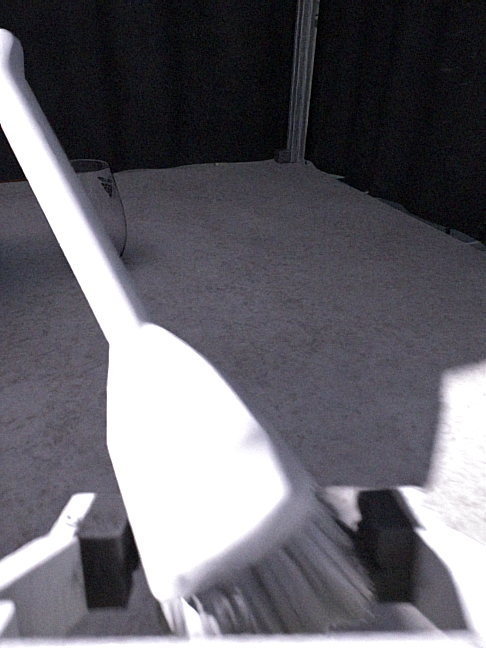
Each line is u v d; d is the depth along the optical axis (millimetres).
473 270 571
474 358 413
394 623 225
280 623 83
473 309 488
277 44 926
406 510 94
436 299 505
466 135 630
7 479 292
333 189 858
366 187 863
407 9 671
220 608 78
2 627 67
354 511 278
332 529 92
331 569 83
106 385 372
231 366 396
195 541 71
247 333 440
